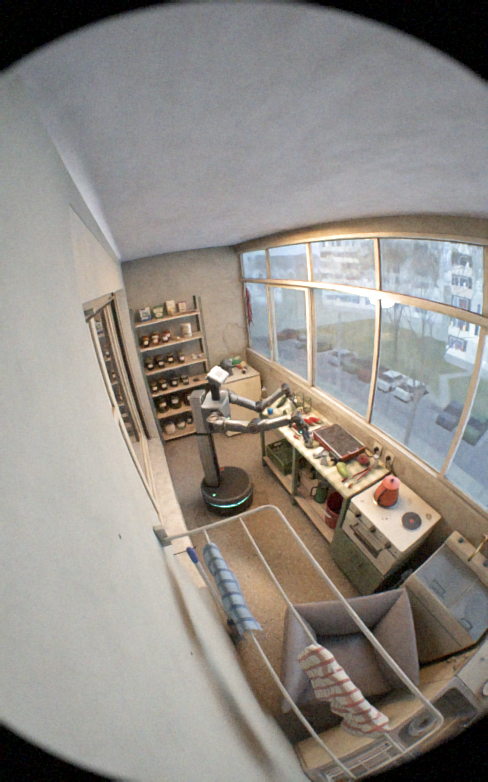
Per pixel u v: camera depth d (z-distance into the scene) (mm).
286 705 532
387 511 1386
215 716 184
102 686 81
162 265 3013
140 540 452
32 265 220
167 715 105
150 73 113
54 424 243
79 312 459
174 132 310
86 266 582
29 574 102
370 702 630
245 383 3466
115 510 373
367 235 1322
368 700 654
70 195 379
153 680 149
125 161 389
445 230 811
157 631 265
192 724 118
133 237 1417
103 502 330
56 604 110
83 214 542
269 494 2750
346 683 237
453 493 1163
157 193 691
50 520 165
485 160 179
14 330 177
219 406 2065
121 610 206
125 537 364
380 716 133
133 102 176
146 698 109
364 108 196
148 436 2379
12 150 96
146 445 2170
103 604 177
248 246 2859
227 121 292
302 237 1919
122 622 189
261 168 573
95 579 193
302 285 2186
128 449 1278
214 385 2109
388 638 777
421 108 130
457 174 322
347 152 409
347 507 1659
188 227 1476
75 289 440
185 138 345
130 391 2093
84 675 76
